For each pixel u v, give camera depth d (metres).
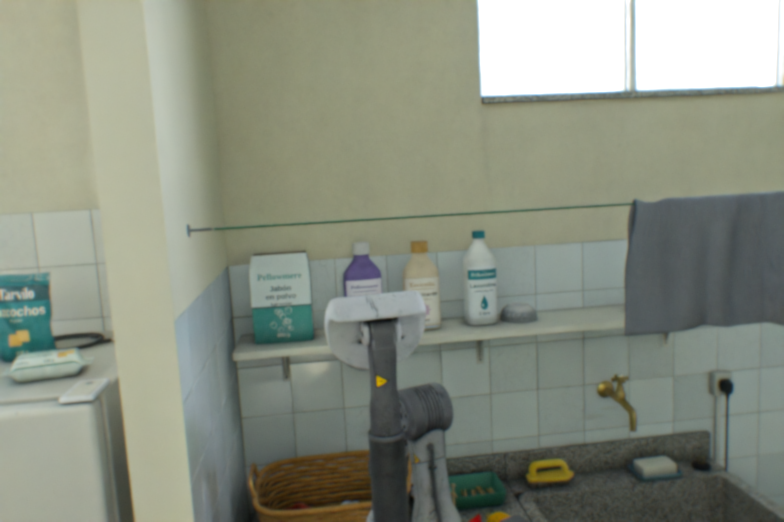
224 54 1.673
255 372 1.791
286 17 1.682
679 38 2.022
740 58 2.057
